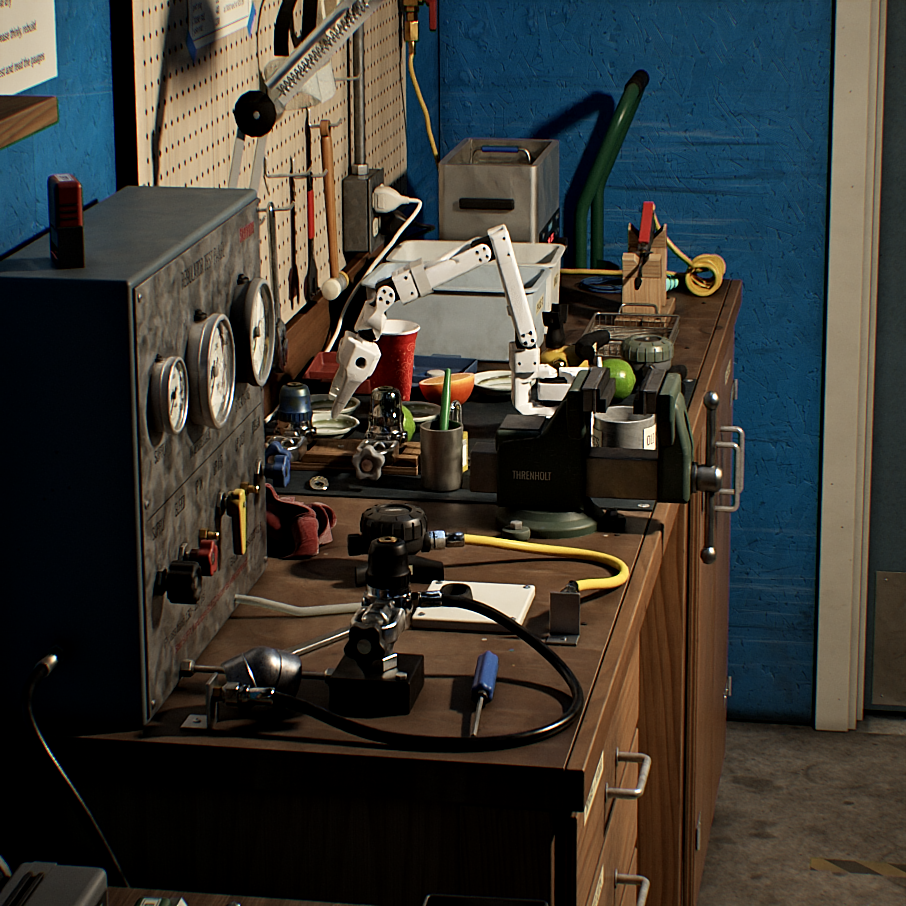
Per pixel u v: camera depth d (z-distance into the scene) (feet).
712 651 13.661
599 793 8.532
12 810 8.176
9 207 8.458
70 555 8.024
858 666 16.574
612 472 10.003
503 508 10.162
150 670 8.115
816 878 14.445
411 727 8.128
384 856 8.024
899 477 16.367
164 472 8.190
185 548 8.404
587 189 14.876
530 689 8.437
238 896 6.976
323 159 12.193
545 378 11.190
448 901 6.797
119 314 7.812
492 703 8.320
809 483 16.222
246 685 8.100
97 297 7.811
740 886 14.353
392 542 8.430
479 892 7.960
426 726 8.135
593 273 14.591
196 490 8.571
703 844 13.510
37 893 6.042
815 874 14.495
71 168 9.075
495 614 8.537
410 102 15.169
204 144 10.449
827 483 16.145
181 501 8.393
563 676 8.410
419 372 12.382
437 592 8.511
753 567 16.412
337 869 8.062
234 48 10.857
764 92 15.706
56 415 7.923
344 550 9.845
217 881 8.145
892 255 16.049
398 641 8.879
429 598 8.498
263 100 9.643
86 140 9.229
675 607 12.558
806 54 15.610
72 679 8.121
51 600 8.070
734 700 16.641
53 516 8.003
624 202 16.013
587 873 8.270
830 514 16.187
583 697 8.287
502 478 10.037
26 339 7.883
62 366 7.883
